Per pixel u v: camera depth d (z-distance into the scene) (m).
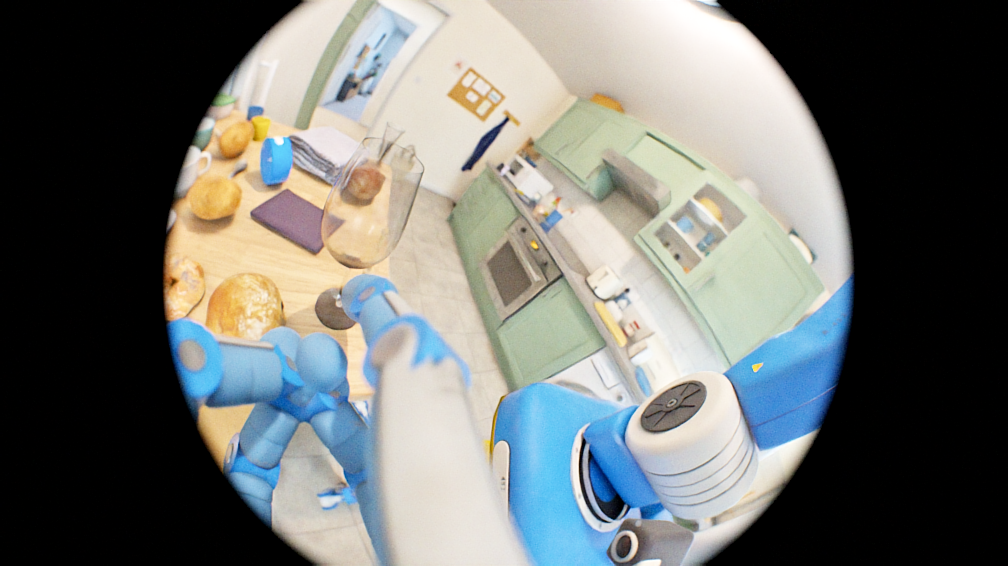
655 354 1.055
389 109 1.696
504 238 1.664
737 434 0.074
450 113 2.032
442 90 1.766
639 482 0.134
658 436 0.114
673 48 0.524
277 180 0.216
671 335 1.217
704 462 0.076
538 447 0.154
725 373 0.125
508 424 0.184
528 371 1.348
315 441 0.502
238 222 0.150
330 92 2.075
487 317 1.784
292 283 0.195
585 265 1.798
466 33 1.290
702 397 0.111
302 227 0.232
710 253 0.902
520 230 1.531
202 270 0.083
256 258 0.162
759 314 0.648
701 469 0.075
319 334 0.052
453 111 2.025
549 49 1.444
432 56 1.399
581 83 1.737
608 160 1.300
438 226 2.321
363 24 1.291
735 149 0.739
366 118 2.564
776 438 0.054
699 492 0.069
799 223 0.503
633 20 0.523
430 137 2.185
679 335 1.176
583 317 1.161
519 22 1.196
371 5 0.444
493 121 2.308
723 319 0.803
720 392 0.100
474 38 1.362
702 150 1.076
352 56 1.868
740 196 0.761
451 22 1.137
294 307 0.184
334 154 0.318
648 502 0.122
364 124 2.619
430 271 1.762
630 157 1.361
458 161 2.609
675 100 0.903
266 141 0.169
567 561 0.071
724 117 0.637
